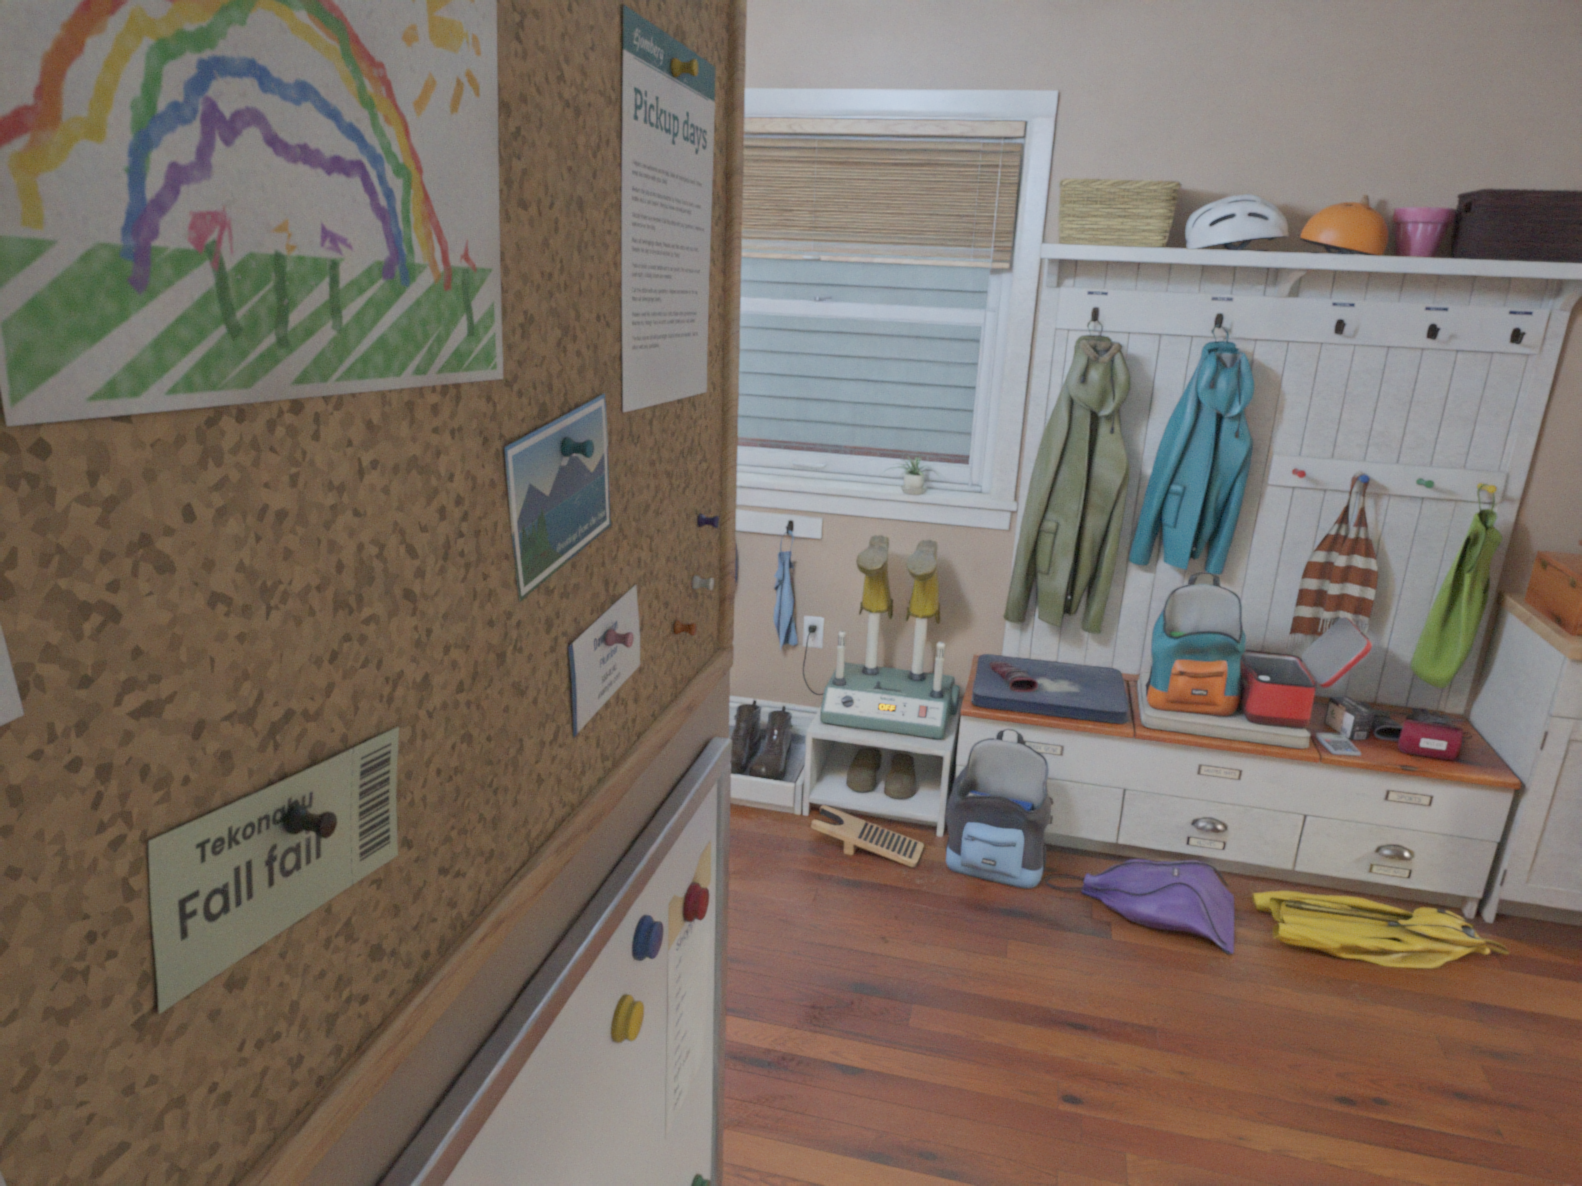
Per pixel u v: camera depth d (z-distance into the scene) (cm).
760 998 258.2
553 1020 54.0
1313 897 298.4
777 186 328.9
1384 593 321.3
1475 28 274.6
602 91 48.8
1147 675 335.2
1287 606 329.2
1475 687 324.6
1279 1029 254.9
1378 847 300.1
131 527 26.1
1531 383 294.4
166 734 27.9
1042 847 304.9
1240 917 298.5
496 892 47.5
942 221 320.6
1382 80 282.8
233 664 30.0
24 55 22.1
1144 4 290.3
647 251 55.9
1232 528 317.3
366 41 32.4
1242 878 317.6
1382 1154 219.8
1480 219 266.2
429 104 35.9
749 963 270.7
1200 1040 250.2
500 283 41.8
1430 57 278.8
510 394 43.7
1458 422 302.4
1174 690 302.4
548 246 45.4
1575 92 273.8
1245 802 305.4
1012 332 323.3
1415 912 285.7
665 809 71.4
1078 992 264.9
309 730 33.6
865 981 265.7
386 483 36.1
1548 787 283.6
